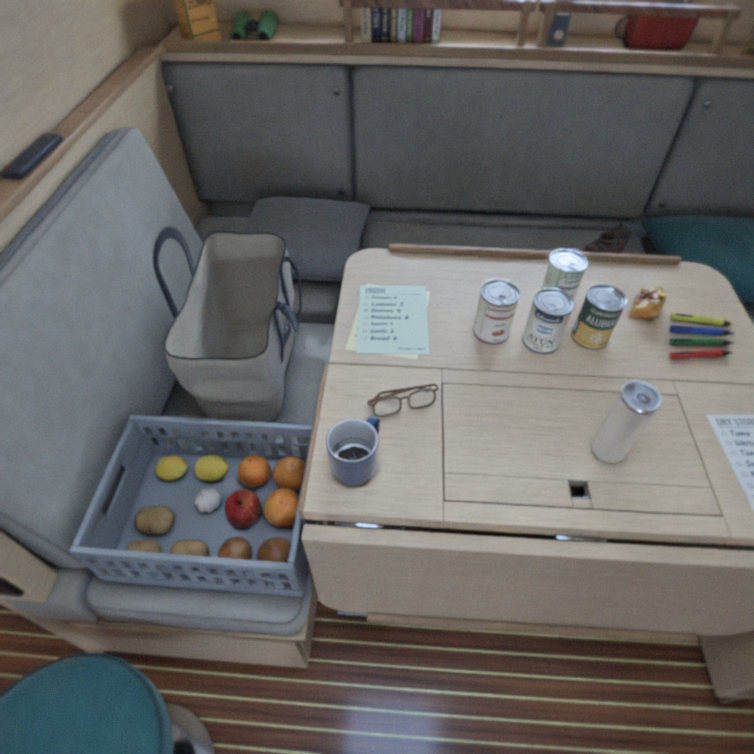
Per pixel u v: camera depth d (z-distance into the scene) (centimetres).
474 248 124.8
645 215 185.4
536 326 100.7
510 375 101.4
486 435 92.4
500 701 129.2
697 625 104.0
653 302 107.9
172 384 129.4
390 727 125.7
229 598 99.9
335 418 94.9
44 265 93.3
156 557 89.4
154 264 100.6
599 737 124.0
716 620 100.9
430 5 137.6
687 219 162.6
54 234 96.7
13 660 134.9
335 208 167.2
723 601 92.5
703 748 122.2
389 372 101.9
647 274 121.3
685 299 115.7
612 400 97.4
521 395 98.2
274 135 163.2
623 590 91.3
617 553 81.8
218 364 102.5
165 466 111.0
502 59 144.0
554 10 136.3
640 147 157.7
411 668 134.1
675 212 173.8
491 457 89.5
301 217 162.1
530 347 105.1
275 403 117.9
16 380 85.4
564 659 135.3
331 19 162.2
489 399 97.6
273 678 132.7
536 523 81.7
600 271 122.0
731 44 153.5
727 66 140.8
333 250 154.2
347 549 85.2
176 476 111.7
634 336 108.2
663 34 143.6
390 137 161.0
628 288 118.1
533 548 82.4
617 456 86.2
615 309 97.4
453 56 144.4
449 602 102.6
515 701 129.2
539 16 154.8
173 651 123.5
